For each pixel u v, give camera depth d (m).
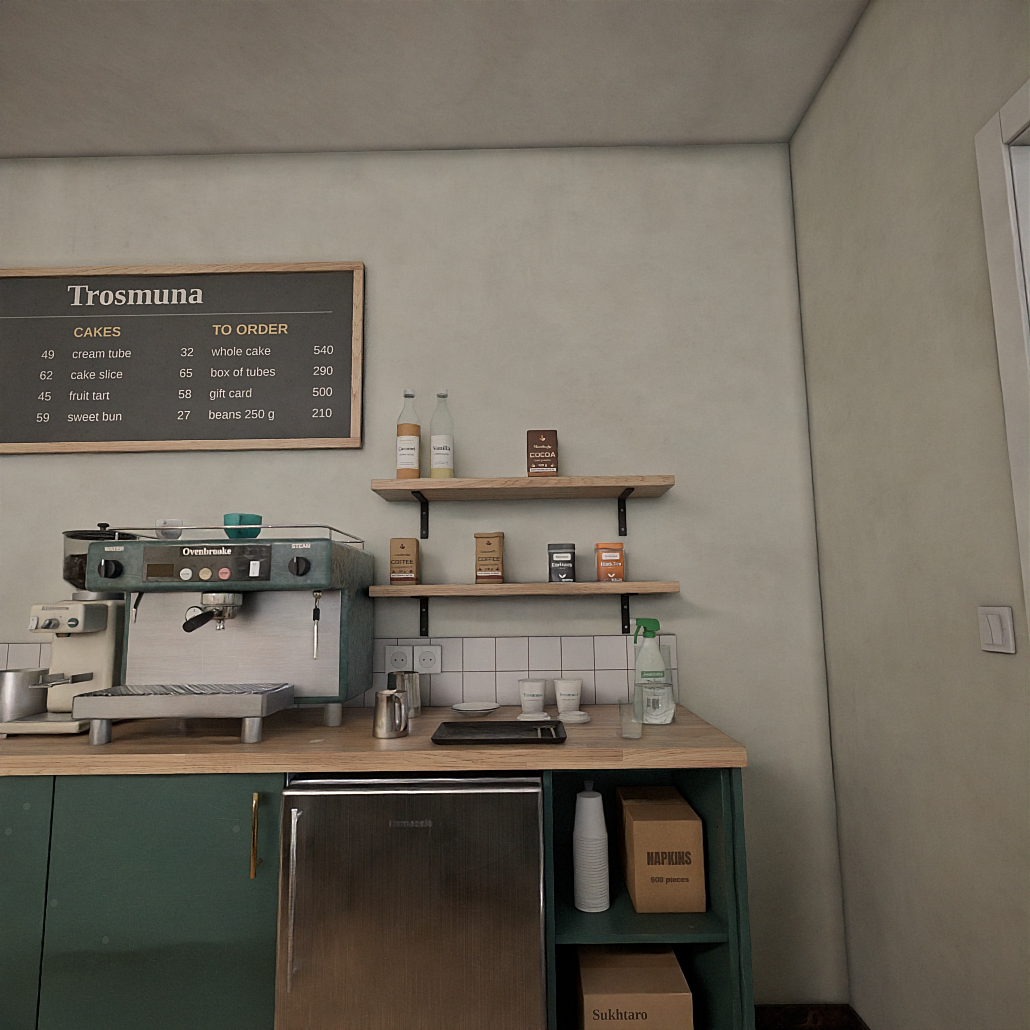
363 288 2.195
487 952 1.361
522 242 2.229
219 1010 1.389
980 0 1.318
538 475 1.973
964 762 1.400
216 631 1.713
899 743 1.644
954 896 1.440
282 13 1.744
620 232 2.230
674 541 2.096
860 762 1.838
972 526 1.365
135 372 2.171
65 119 2.110
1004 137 1.239
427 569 2.094
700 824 1.547
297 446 2.115
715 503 2.110
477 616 2.073
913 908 1.594
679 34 1.825
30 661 2.064
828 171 1.976
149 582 1.568
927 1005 1.544
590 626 2.065
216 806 1.441
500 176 2.261
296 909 1.375
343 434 2.137
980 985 1.361
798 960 1.937
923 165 1.512
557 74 1.957
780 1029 1.904
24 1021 1.391
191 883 1.422
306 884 1.381
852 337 1.847
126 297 2.204
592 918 1.503
